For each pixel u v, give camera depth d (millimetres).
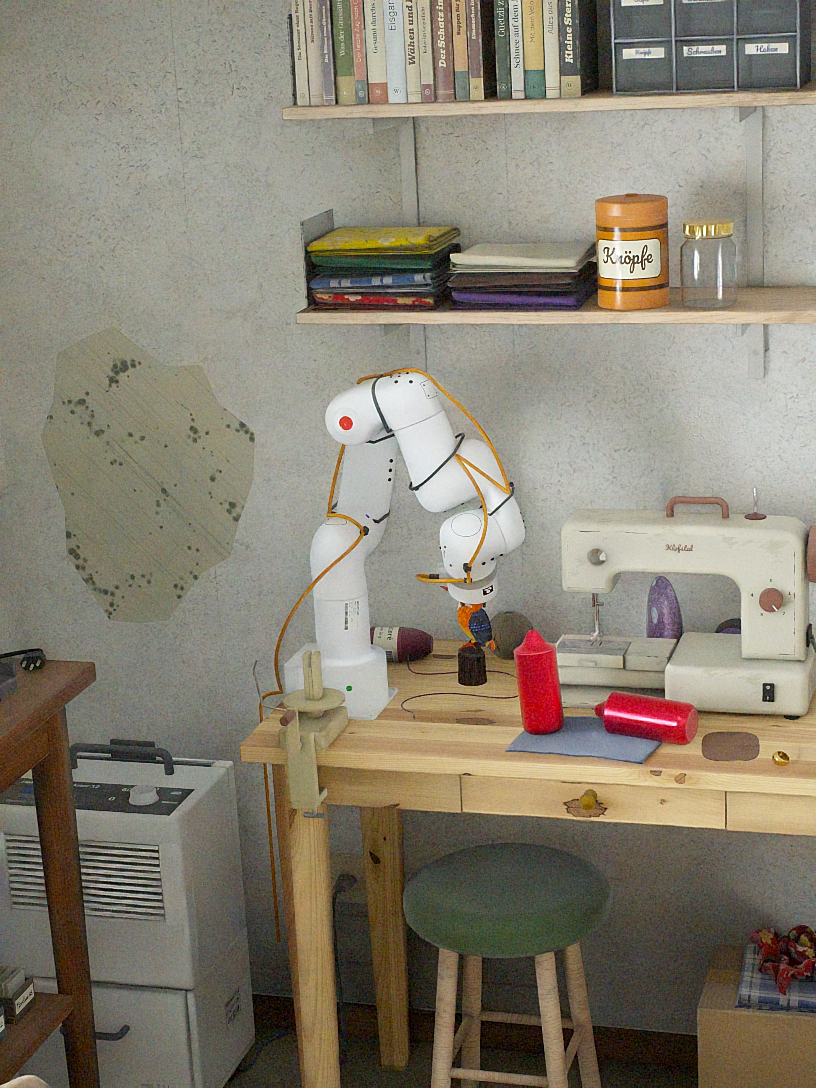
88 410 3542
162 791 3351
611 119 3169
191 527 3548
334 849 3643
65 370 3534
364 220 3319
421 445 2989
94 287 3479
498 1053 3638
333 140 3298
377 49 3045
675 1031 3556
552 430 3327
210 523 3537
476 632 3197
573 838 3511
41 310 3517
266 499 3497
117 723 3694
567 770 2904
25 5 3378
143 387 3502
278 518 3501
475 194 3258
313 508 3478
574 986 3313
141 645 3639
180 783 3384
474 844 3565
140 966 3340
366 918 3662
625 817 2958
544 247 3177
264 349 3425
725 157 3137
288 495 3484
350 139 3289
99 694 3688
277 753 3023
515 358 3312
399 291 3123
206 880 3365
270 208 3357
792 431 3221
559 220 3233
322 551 3075
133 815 3272
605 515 3085
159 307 3457
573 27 2957
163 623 3615
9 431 3596
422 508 3425
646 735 2945
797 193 3122
